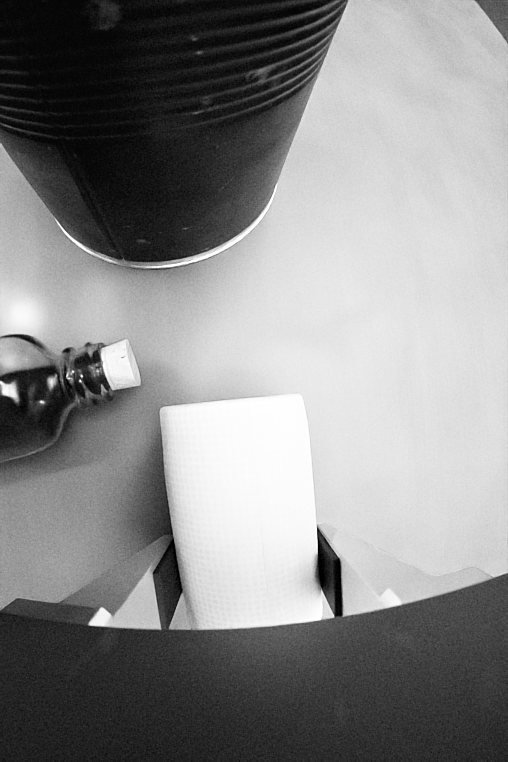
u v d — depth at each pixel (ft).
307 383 0.448
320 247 0.468
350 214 0.480
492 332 0.500
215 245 0.419
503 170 0.546
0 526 0.375
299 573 0.292
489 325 0.500
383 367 0.465
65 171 0.228
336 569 0.280
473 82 0.571
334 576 0.279
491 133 0.555
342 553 0.279
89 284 0.421
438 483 0.463
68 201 0.282
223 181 0.286
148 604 0.249
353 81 0.513
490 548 0.469
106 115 0.173
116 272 0.427
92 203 0.275
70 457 0.399
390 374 0.466
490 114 0.564
